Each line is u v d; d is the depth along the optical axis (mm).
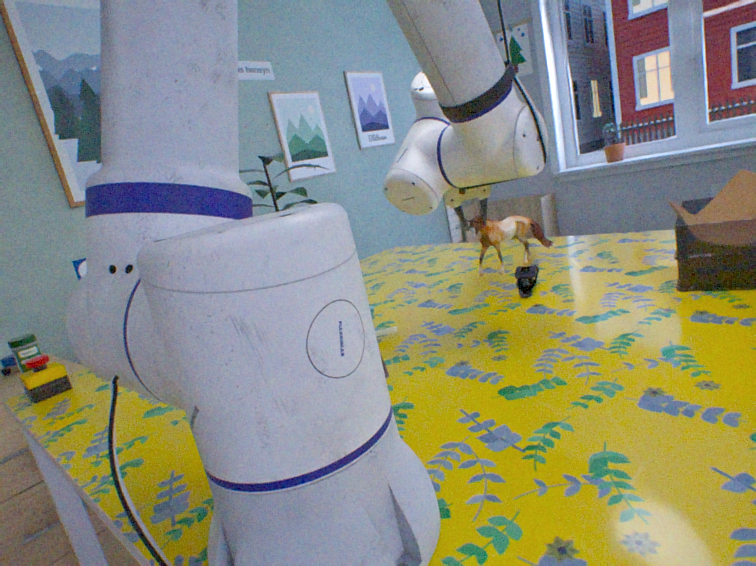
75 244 1636
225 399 310
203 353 304
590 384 577
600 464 438
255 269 291
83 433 756
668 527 356
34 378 946
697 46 2615
